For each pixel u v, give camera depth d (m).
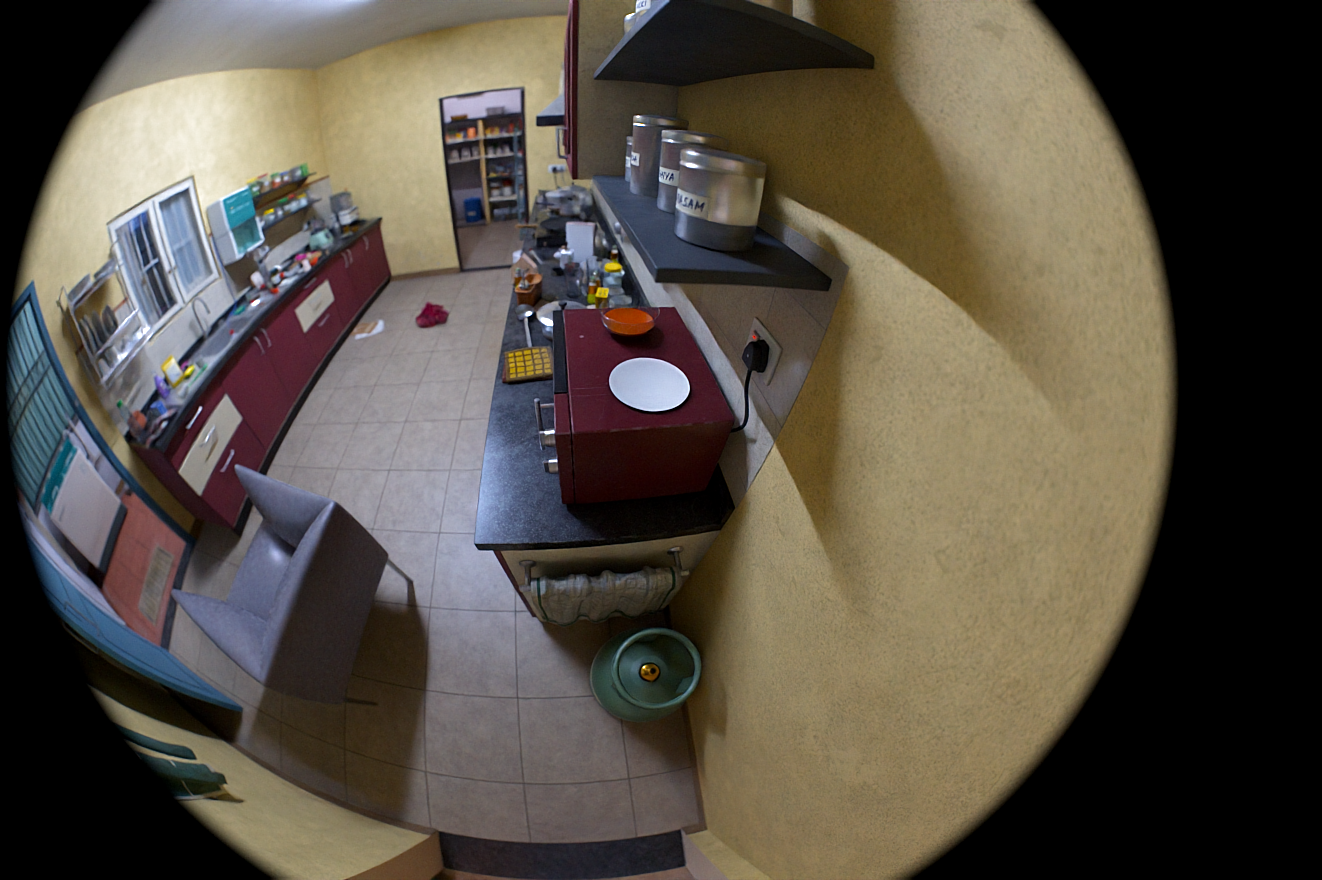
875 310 0.333
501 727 0.933
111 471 1.030
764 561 0.603
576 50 0.708
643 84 0.790
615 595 0.800
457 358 2.703
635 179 0.701
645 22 0.270
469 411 2.268
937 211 0.209
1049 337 0.106
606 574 0.792
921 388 0.270
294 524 0.891
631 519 0.804
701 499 0.841
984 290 0.174
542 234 2.137
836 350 0.416
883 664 0.248
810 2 0.230
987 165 0.127
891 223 0.279
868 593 0.317
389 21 1.538
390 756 0.727
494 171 5.184
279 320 1.912
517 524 0.788
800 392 0.509
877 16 0.149
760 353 0.586
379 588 1.340
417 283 3.839
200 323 1.406
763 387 0.623
